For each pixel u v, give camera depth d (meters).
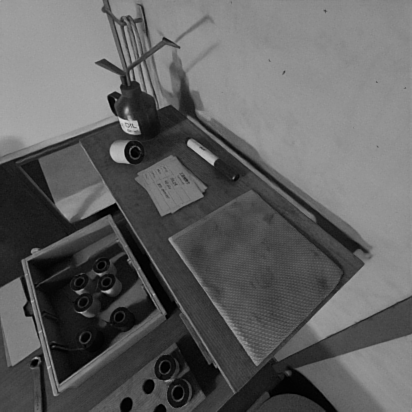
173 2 0.416
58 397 0.462
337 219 0.348
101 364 0.472
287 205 0.366
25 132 0.911
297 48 0.272
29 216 1.709
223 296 0.278
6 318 0.549
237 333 0.252
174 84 0.561
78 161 1.719
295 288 0.280
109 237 0.679
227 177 0.401
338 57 0.242
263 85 0.340
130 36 0.544
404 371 0.388
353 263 0.305
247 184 0.395
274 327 0.256
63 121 0.966
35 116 0.898
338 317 0.470
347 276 0.295
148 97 0.443
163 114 0.534
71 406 0.453
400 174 0.247
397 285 0.317
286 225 0.338
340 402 0.669
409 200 0.252
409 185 0.245
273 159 0.400
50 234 1.610
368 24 0.209
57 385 0.418
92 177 1.613
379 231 0.300
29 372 0.488
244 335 0.251
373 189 0.279
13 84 0.803
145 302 0.565
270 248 0.315
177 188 0.388
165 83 0.598
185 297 0.284
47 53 0.806
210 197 0.380
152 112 0.447
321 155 0.316
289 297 0.274
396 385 0.423
